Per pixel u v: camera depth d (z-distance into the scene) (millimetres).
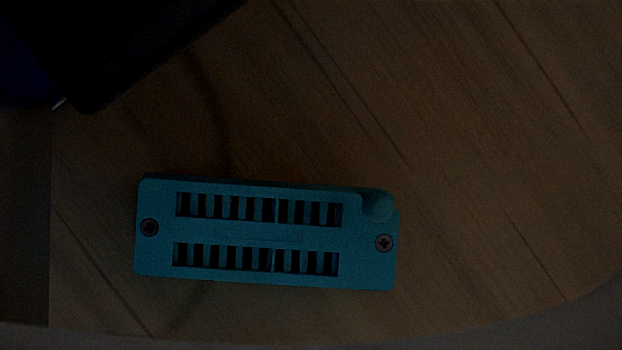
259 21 200
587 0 205
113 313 202
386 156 204
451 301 207
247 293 204
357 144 203
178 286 202
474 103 205
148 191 185
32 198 131
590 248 209
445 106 204
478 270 207
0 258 117
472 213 206
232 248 197
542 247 208
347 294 205
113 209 200
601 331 68
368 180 204
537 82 206
